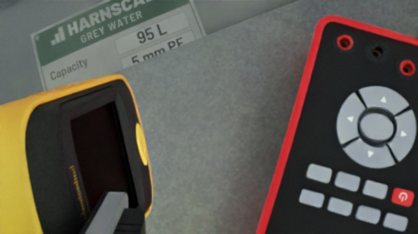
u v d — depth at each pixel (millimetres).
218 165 282
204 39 297
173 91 294
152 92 296
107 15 318
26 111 114
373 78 234
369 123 229
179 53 298
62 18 323
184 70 295
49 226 113
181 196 281
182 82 294
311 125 234
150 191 193
